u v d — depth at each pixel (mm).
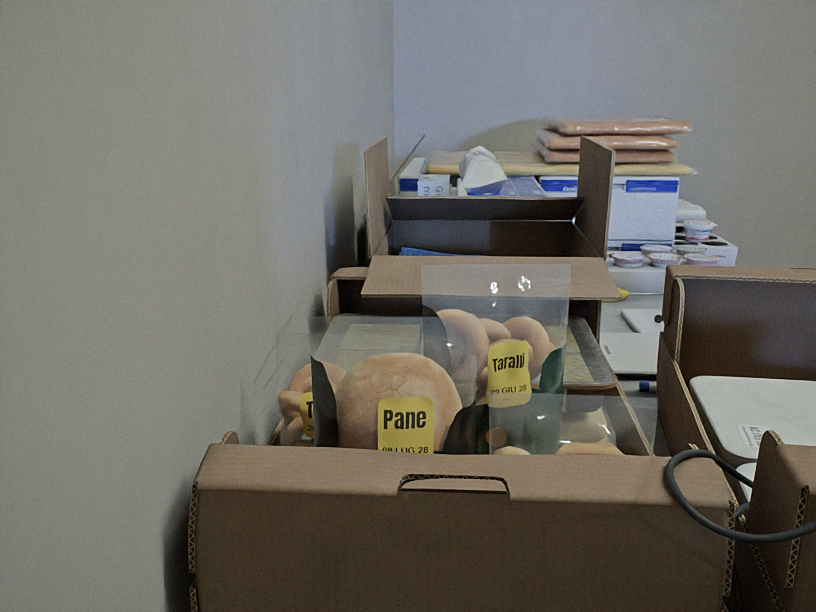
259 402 740
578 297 890
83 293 394
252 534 489
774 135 2065
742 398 805
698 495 466
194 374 559
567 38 2030
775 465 480
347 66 1265
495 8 2021
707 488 474
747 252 2159
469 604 494
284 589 499
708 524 439
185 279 538
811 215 2119
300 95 907
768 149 2076
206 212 580
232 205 645
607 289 910
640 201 1645
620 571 477
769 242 2147
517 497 467
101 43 409
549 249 1326
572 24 2019
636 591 480
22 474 341
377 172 1135
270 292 777
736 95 2042
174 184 515
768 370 962
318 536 485
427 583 491
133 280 453
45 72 355
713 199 2124
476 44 2050
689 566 471
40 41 351
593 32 2021
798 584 447
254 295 717
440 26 2043
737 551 561
